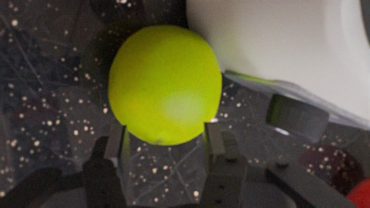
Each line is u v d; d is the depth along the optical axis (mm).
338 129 418
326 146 417
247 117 379
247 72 306
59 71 315
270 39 266
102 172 189
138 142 347
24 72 306
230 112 372
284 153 400
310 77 272
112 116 335
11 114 308
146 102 277
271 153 395
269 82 294
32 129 315
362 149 434
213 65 296
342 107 300
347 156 429
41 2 302
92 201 160
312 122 310
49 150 322
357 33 241
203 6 308
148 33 291
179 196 369
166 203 365
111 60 327
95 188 168
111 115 335
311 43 250
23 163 317
